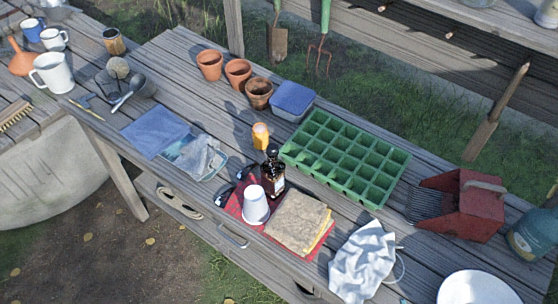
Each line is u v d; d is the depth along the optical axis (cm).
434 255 103.6
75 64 183.5
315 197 113.3
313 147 122.0
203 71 137.6
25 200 181.7
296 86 132.0
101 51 189.5
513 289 90.5
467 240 106.2
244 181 115.8
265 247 103.8
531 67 84.7
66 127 174.5
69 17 205.4
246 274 182.1
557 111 87.5
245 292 177.4
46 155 173.0
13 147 162.3
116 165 161.5
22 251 186.5
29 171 172.1
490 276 93.2
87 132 144.5
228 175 117.3
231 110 133.2
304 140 122.9
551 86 84.9
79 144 185.1
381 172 113.0
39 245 188.5
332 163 114.5
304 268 100.6
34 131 161.5
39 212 191.3
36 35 189.8
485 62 90.0
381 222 109.1
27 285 176.9
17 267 181.8
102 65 183.5
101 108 132.5
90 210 200.6
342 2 102.6
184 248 189.3
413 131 235.7
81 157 189.5
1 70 179.9
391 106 249.2
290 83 132.8
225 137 126.1
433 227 106.0
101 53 188.6
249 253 164.1
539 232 94.0
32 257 184.9
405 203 112.9
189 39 156.4
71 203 199.9
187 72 144.2
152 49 151.7
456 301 95.6
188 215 172.9
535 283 99.7
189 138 125.0
